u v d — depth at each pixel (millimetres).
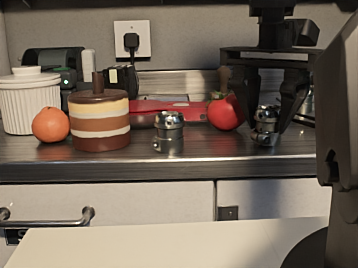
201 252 283
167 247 291
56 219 520
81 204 514
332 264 112
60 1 895
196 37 919
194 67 938
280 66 481
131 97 821
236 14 905
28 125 606
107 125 512
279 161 488
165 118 489
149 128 635
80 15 904
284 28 503
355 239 95
